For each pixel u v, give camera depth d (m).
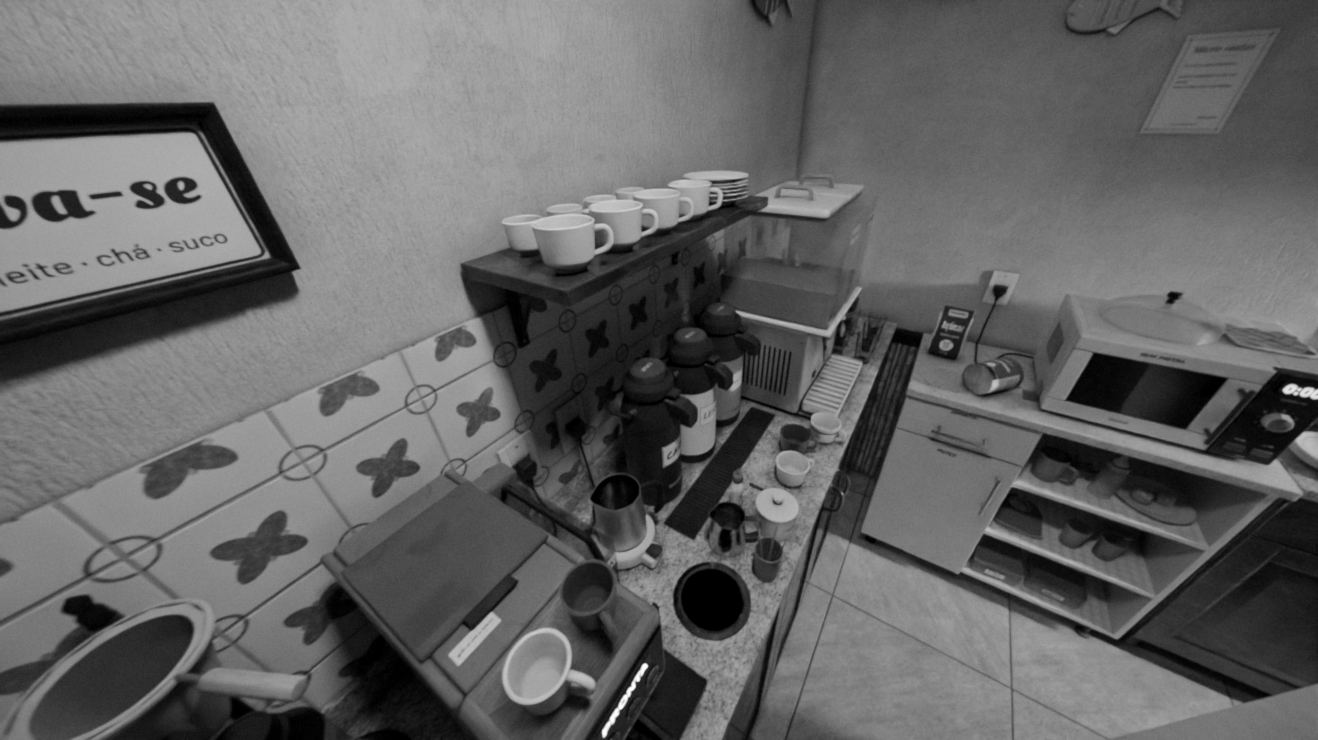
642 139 0.872
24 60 0.300
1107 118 1.189
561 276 0.541
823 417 1.169
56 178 0.313
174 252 0.372
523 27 0.597
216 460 0.440
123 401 0.382
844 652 1.515
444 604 0.527
